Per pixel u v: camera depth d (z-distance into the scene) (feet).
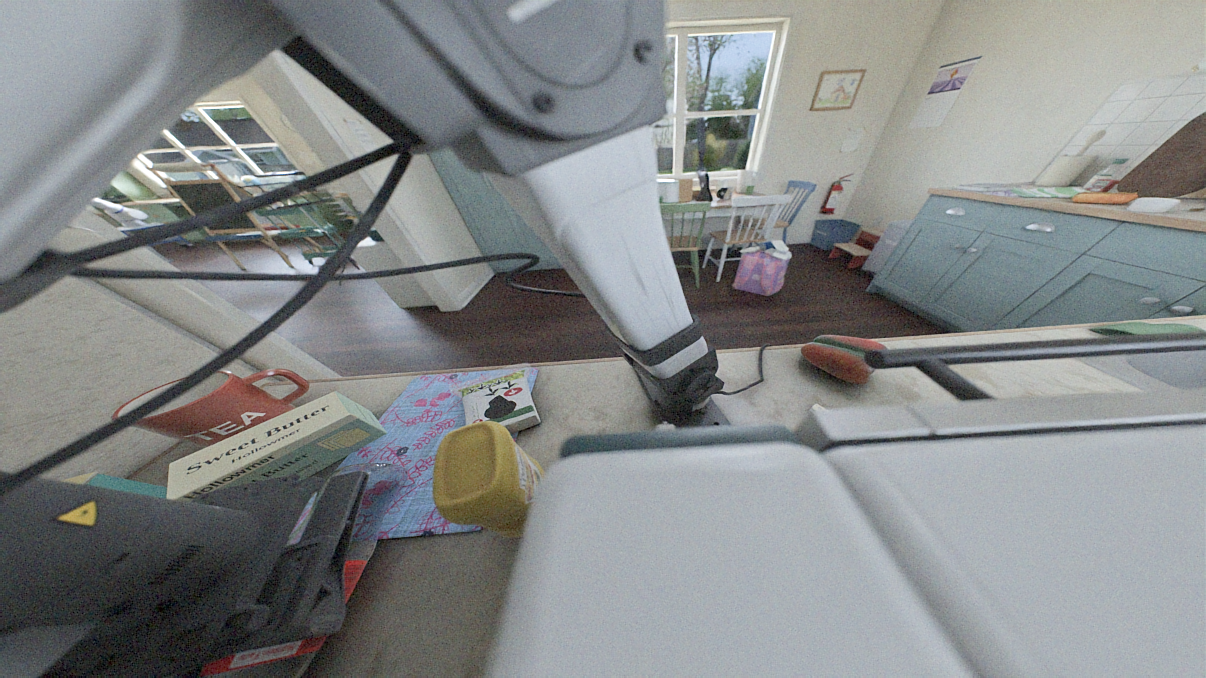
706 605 0.167
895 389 1.206
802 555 0.185
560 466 0.252
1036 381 1.208
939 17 6.722
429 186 6.962
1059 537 0.186
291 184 0.360
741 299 7.303
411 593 0.711
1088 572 0.171
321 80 0.342
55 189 0.207
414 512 0.868
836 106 7.871
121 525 0.381
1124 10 4.369
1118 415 0.275
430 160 7.122
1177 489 0.207
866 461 0.236
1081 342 0.419
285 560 0.540
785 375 1.307
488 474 0.548
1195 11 3.855
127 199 14.656
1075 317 3.954
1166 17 4.055
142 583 0.396
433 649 0.628
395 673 0.601
